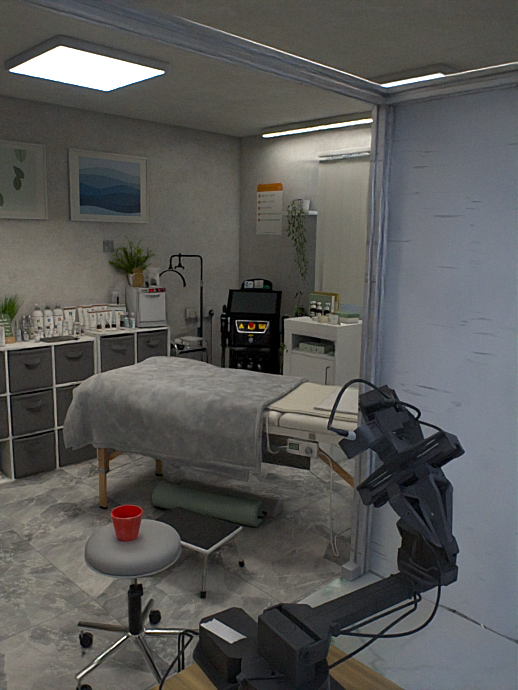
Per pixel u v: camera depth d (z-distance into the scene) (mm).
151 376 3371
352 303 4442
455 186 1030
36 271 4058
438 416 1099
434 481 755
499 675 952
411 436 868
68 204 4153
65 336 4098
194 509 3389
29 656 2241
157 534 2145
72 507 3498
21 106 3836
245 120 4427
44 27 2510
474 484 1069
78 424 3304
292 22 2407
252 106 3955
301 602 1141
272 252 5044
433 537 737
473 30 2446
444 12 2263
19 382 3769
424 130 1063
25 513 3407
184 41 757
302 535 3222
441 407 1093
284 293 4995
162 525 2218
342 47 2707
